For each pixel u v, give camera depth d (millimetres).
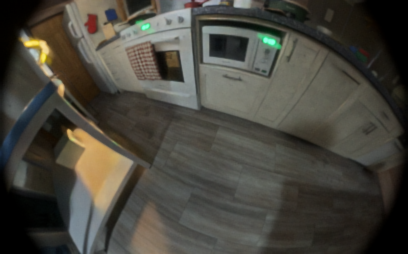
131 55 608
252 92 677
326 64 260
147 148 853
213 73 676
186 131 952
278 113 703
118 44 658
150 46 505
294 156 741
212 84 768
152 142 889
